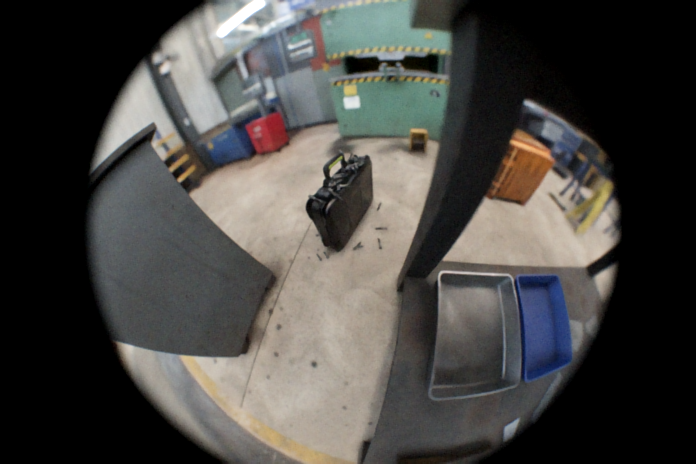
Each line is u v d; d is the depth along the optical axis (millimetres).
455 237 265
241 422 227
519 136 567
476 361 248
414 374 277
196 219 323
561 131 738
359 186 750
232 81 2020
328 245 813
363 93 1471
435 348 269
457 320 347
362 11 620
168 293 215
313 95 2391
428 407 200
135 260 130
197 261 328
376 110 1622
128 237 115
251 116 1981
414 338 346
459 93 105
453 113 133
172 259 242
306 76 2057
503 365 203
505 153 117
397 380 275
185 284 277
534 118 1071
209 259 374
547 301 252
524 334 202
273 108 2369
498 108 85
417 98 1356
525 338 192
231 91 2241
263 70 1905
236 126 1766
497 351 241
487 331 294
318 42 1472
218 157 2252
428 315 381
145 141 120
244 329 498
